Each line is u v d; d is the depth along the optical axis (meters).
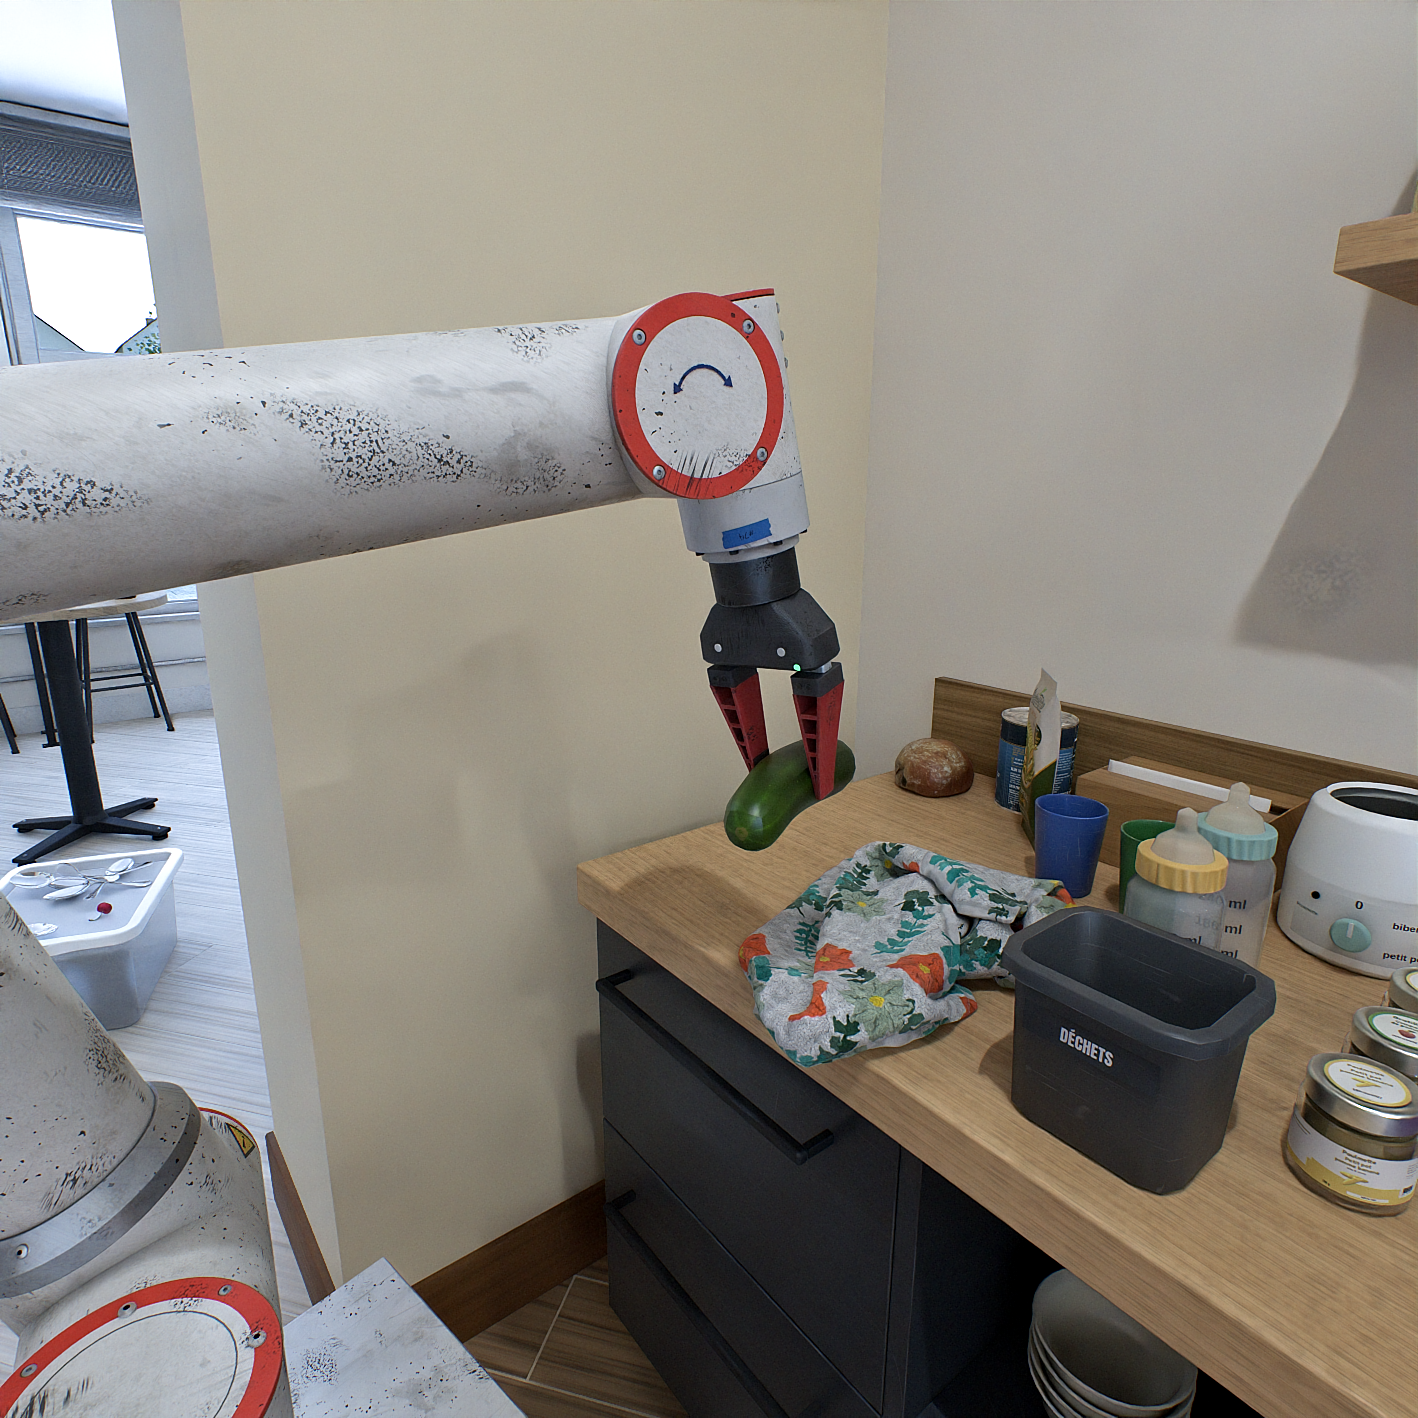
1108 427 0.990
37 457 0.251
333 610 0.858
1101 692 1.045
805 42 1.066
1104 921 0.569
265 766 0.906
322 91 0.766
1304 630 0.866
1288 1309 0.416
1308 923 0.723
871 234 1.193
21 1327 0.423
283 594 0.827
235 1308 0.400
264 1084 1.606
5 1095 0.398
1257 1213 0.471
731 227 1.053
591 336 0.340
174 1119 0.467
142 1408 0.357
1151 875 0.591
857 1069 0.600
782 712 1.270
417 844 0.961
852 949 0.675
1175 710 0.979
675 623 1.119
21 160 3.430
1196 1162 0.487
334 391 0.290
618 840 1.132
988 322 1.089
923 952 0.653
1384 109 0.759
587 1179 1.216
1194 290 0.899
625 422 0.333
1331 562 0.840
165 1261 0.428
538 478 0.333
